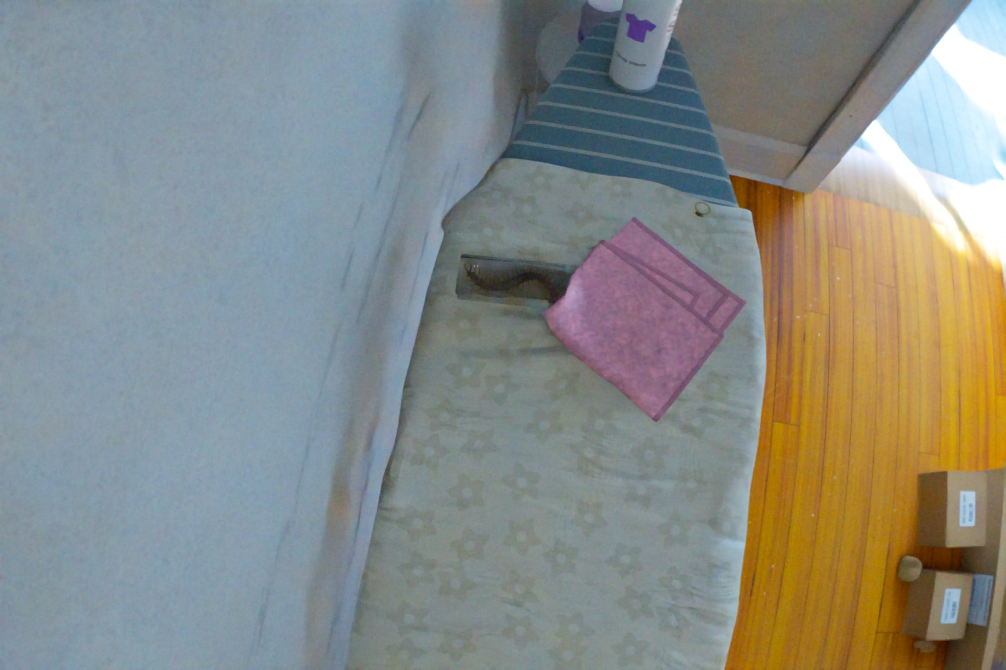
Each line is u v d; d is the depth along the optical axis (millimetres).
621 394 570
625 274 597
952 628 1178
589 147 654
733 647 1296
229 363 321
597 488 545
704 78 1321
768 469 1422
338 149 416
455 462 553
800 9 1024
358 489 652
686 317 584
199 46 223
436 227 817
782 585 1337
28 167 148
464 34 724
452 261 609
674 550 527
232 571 355
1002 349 1504
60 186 166
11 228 148
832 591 1326
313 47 332
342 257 476
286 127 328
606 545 530
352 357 554
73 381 192
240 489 357
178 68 213
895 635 1281
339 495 582
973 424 1440
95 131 176
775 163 1567
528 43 1330
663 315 584
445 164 790
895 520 1372
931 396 1467
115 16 165
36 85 140
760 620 1313
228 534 345
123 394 226
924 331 1523
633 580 520
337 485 570
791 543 1366
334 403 523
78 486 200
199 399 293
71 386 191
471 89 853
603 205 628
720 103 1397
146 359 240
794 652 1285
